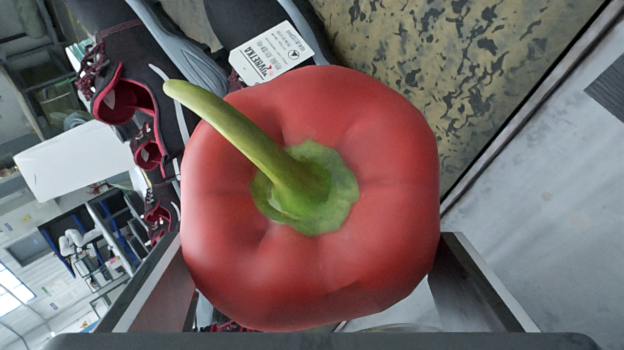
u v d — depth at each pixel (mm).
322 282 110
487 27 345
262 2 475
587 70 305
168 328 117
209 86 494
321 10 481
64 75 5149
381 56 446
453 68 388
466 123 406
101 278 10618
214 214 118
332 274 110
